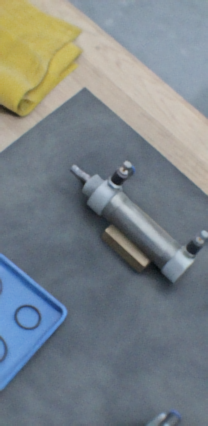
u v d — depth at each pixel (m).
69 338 0.693
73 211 0.754
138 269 0.738
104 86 0.839
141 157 0.804
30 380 0.666
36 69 0.806
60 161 0.777
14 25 0.841
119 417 0.670
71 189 0.765
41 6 0.871
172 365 0.706
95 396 0.674
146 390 0.688
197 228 0.781
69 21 0.870
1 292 0.692
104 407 0.671
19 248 0.722
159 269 0.749
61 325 0.697
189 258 0.713
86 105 0.818
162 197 0.788
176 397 0.692
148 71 0.865
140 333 0.713
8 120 0.788
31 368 0.671
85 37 0.865
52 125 0.795
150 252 0.723
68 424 0.656
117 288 0.728
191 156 0.825
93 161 0.787
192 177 0.812
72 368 0.681
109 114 0.820
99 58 0.856
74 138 0.794
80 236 0.744
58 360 0.681
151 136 0.823
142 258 0.731
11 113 0.793
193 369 0.709
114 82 0.845
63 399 0.666
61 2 0.881
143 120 0.831
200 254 0.768
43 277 0.714
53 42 0.843
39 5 0.871
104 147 0.798
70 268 0.726
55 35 0.850
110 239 0.739
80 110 0.812
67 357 0.685
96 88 0.835
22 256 0.719
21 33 0.837
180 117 0.845
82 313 0.708
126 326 0.713
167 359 0.707
